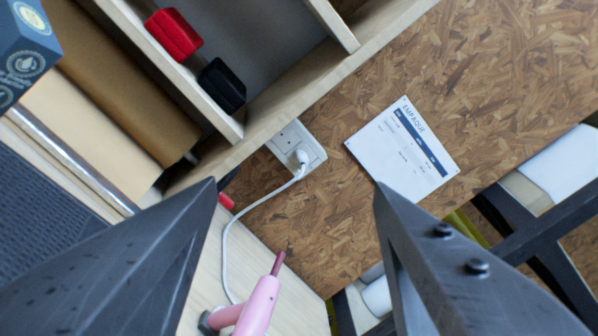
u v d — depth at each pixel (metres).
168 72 0.610
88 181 0.585
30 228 0.464
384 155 0.904
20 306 0.073
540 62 0.858
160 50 0.602
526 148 0.930
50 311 0.072
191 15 0.763
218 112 0.640
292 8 0.771
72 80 0.645
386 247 0.122
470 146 0.918
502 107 0.889
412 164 0.918
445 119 0.889
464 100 0.877
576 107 0.902
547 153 0.992
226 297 0.701
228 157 0.635
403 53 0.830
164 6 0.753
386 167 0.916
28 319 0.070
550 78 0.872
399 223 0.108
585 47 0.853
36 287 0.078
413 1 0.583
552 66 0.863
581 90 0.888
